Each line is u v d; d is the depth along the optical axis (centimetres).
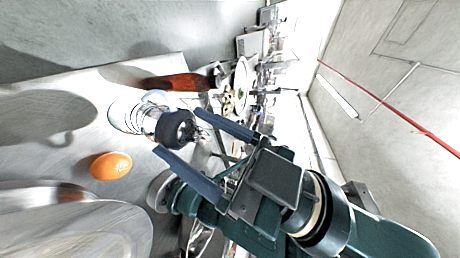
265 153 8.0
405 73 168.6
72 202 9.2
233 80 71.9
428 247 6.4
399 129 167.1
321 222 6.6
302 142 374.2
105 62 70.3
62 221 8.8
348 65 311.5
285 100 631.6
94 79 18.4
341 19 379.3
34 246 7.9
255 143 12.8
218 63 172.7
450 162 113.5
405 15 176.5
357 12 299.7
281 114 526.9
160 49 103.1
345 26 350.1
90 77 18.0
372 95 200.2
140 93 25.5
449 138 116.7
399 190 155.1
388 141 180.4
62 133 16.1
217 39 195.6
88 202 10.1
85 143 18.5
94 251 11.3
